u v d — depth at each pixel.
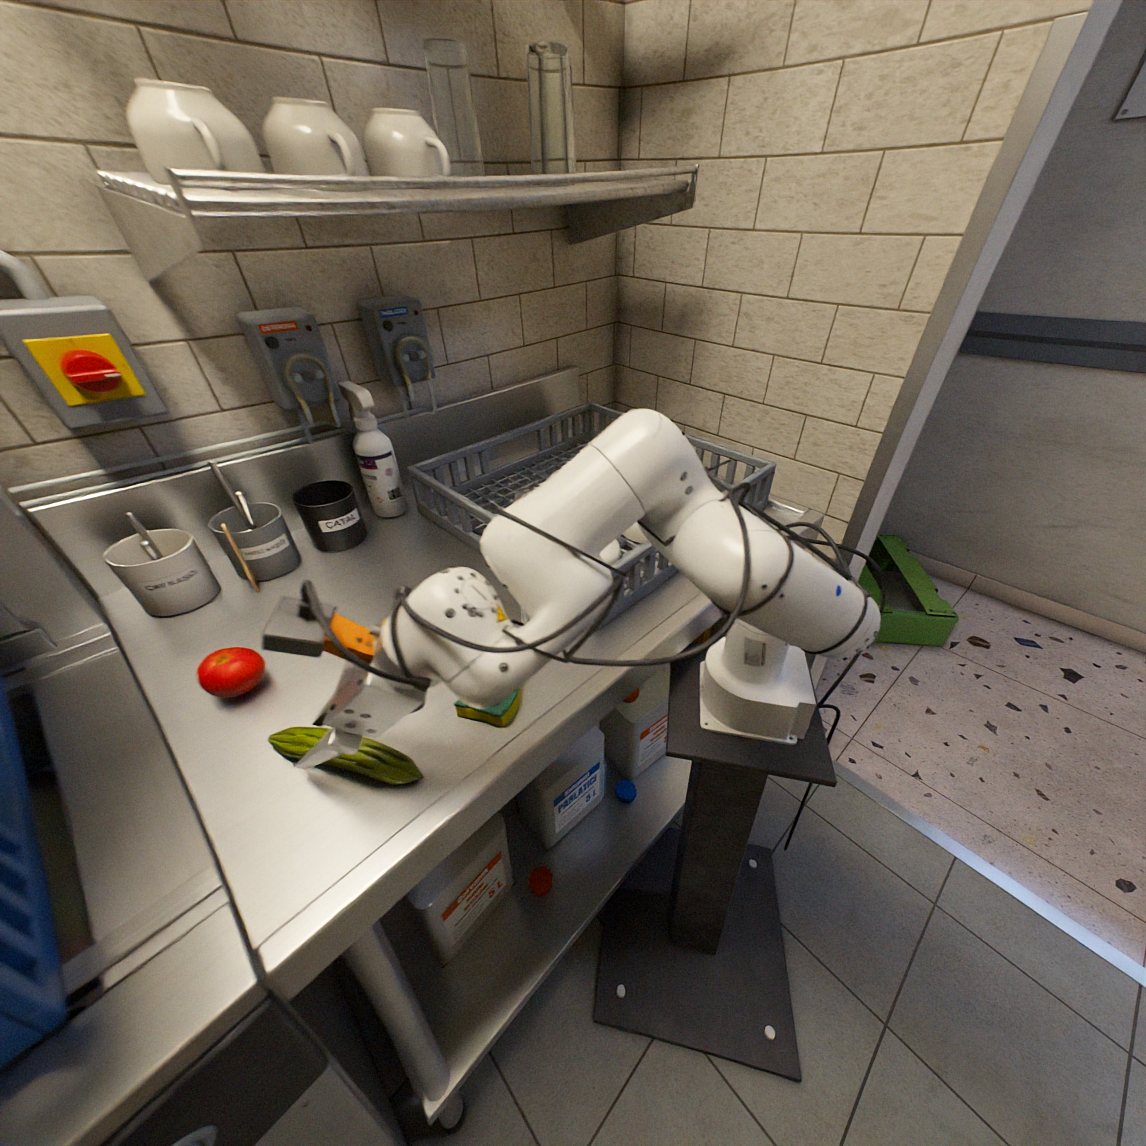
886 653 1.938
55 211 0.695
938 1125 1.058
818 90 0.911
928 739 1.662
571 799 1.154
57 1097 0.432
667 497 0.455
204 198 0.533
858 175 0.913
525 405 1.248
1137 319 1.647
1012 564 2.092
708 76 1.015
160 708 0.687
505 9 0.934
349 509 0.922
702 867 1.011
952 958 1.242
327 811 0.573
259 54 0.757
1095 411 1.774
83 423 0.725
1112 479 1.814
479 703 0.442
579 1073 1.092
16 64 0.645
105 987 0.477
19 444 0.751
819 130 0.928
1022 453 1.930
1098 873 1.391
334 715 0.498
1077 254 1.671
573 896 1.130
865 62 0.862
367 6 0.814
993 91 0.785
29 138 0.666
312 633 0.448
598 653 0.743
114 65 0.685
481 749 0.624
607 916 1.271
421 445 1.101
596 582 0.433
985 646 1.970
